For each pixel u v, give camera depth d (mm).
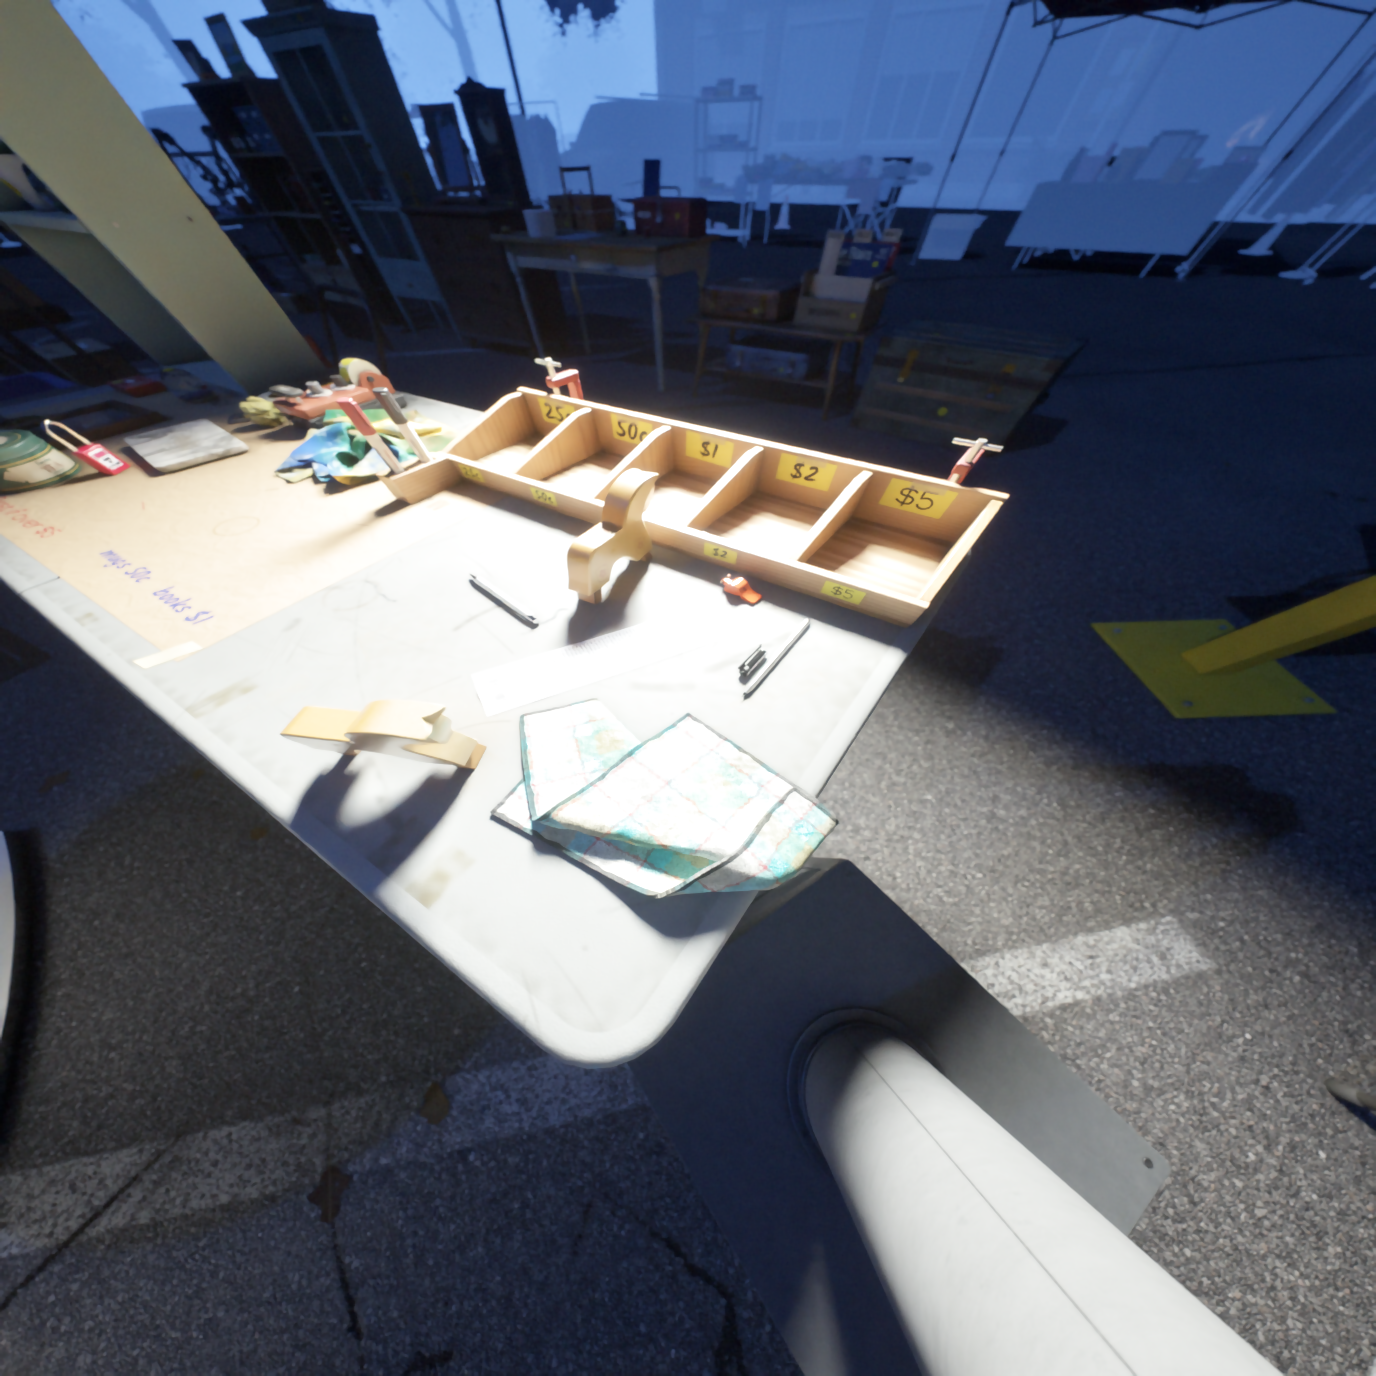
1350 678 1209
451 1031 750
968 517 460
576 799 301
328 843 299
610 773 318
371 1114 686
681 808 294
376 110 2360
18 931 833
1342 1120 669
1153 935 827
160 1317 569
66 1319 569
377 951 826
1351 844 928
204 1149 664
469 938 262
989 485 1908
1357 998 763
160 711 373
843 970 575
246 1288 583
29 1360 550
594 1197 629
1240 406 2426
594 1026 235
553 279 2847
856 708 365
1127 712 1147
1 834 948
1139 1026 742
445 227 2567
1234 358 2947
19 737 1141
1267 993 769
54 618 449
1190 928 833
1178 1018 748
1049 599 1432
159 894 895
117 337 3648
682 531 469
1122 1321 197
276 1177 645
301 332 3676
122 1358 550
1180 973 789
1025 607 1409
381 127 2410
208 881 909
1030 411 2049
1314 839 935
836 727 353
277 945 834
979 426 2002
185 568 500
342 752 319
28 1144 670
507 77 46973
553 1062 723
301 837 303
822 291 2008
